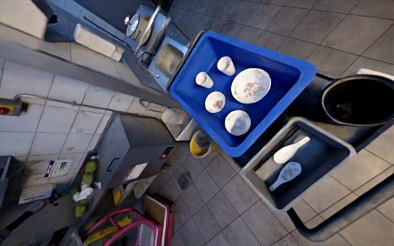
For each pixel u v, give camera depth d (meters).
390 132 0.847
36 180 1.324
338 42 1.075
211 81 0.695
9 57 0.395
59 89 0.967
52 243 1.383
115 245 2.286
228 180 1.417
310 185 0.354
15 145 1.028
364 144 0.359
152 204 1.793
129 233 2.286
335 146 0.382
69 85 0.987
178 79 0.686
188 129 1.531
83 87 1.049
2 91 0.809
